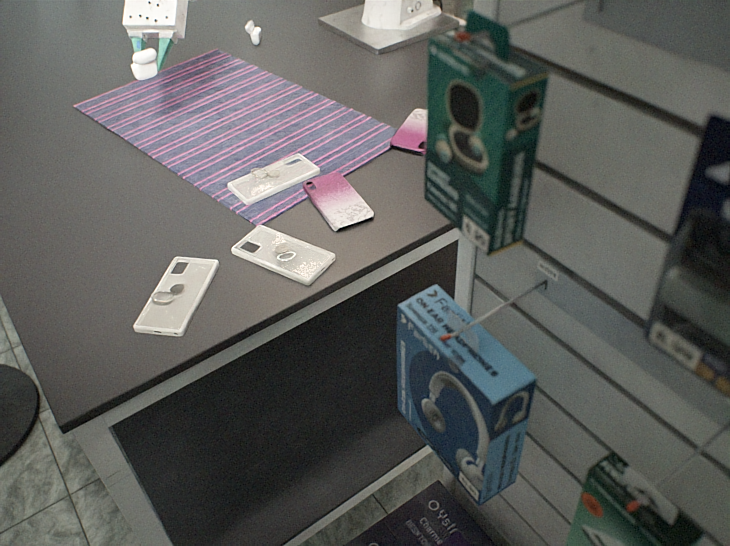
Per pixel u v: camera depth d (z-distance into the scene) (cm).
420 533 105.3
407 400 77.9
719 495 61.9
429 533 105.3
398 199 118.8
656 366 61.2
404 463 156.0
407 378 75.1
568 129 58.2
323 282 103.1
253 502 148.1
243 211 117.6
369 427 161.6
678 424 62.4
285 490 149.9
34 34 187.1
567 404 76.3
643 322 61.5
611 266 60.9
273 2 197.6
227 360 99.0
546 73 42.6
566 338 71.2
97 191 125.3
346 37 173.8
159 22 121.8
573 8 52.3
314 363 177.8
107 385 89.5
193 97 152.1
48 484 180.0
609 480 53.2
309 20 185.4
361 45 169.6
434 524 106.4
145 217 118.3
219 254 109.4
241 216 116.9
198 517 146.0
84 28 188.8
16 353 217.2
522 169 47.2
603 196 58.2
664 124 49.9
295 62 164.8
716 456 60.1
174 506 148.2
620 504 52.3
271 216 116.1
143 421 166.1
